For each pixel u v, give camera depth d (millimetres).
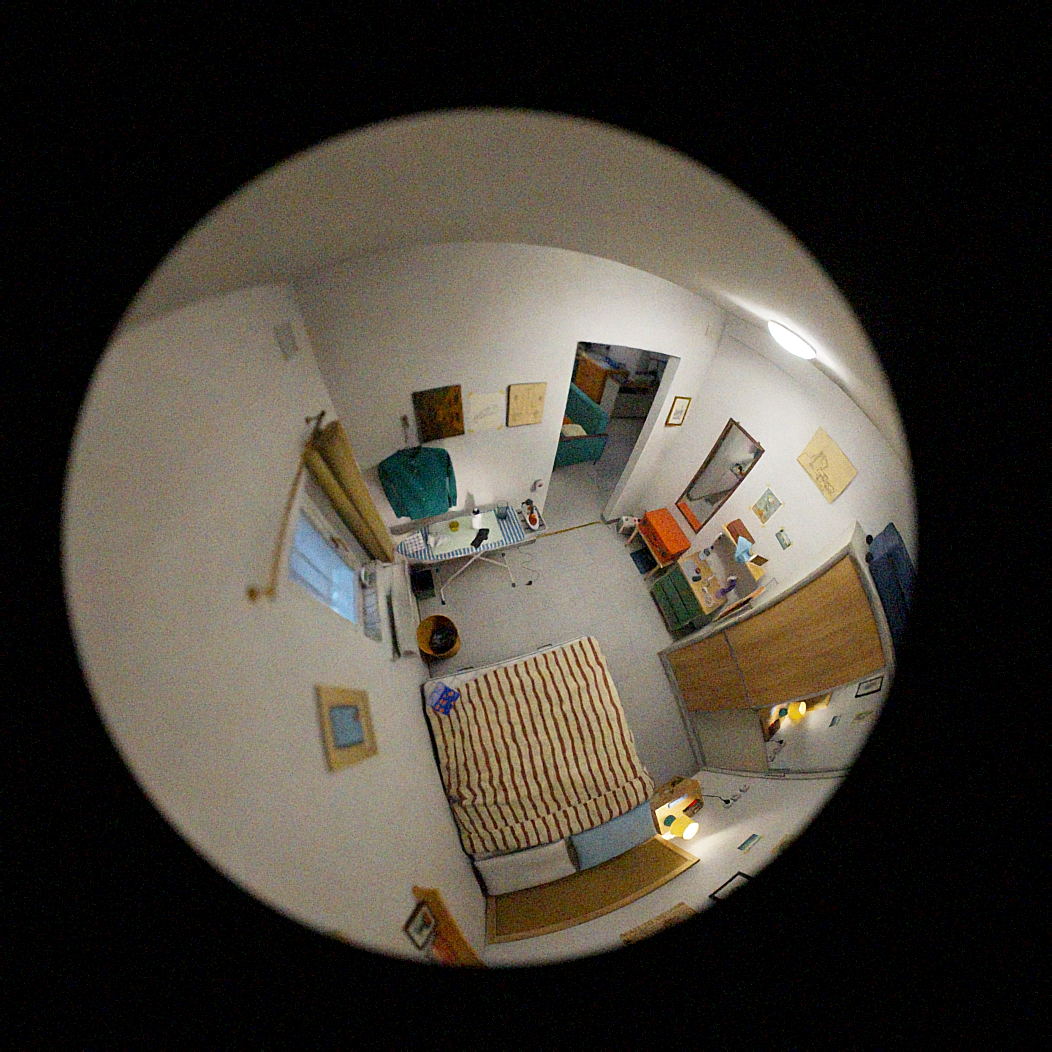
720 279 322
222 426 379
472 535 2041
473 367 1249
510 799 1146
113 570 97
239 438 450
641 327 1149
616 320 1109
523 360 1274
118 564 109
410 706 1359
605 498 3440
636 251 433
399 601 1578
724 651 1384
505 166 93
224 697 262
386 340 992
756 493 1381
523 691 1611
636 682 2107
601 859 744
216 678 263
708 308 971
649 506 2816
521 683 1624
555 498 3429
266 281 371
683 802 953
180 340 173
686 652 1824
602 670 1655
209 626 291
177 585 233
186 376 227
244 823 124
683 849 539
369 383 1149
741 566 1642
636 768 1210
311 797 328
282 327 586
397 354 1071
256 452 529
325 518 1093
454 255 720
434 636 2318
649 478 2589
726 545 1795
